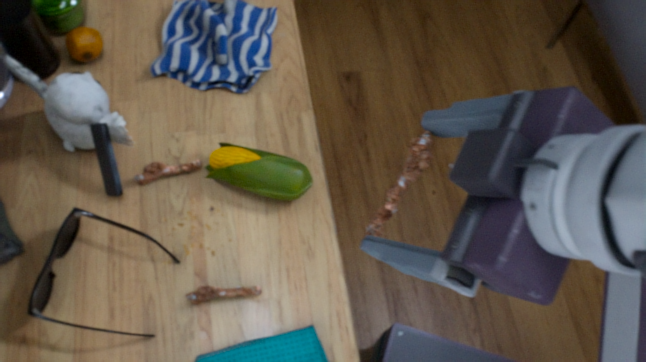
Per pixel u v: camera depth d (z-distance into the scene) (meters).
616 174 0.233
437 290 1.689
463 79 2.080
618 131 0.247
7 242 0.696
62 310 0.675
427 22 2.198
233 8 0.902
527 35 2.222
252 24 0.907
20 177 0.751
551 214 0.264
